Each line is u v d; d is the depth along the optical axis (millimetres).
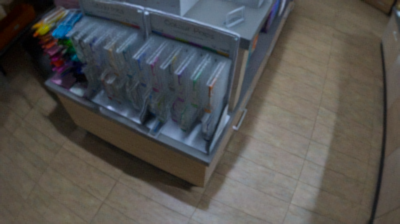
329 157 1695
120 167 1639
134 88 1044
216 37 765
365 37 2497
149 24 838
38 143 1708
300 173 1634
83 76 1193
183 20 770
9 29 1938
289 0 1776
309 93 2003
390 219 1123
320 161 1679
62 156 1663
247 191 1569
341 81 2091
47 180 1557
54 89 1282
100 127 1458
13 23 1953
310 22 2549
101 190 1547
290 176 1622
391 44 2018
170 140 1123
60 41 994
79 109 1395
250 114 1881
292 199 1536
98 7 878
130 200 1522
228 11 908
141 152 1454
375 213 1379
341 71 2160
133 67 966
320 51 2292
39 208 1440
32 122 1806
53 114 1851
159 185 1582
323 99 1974
